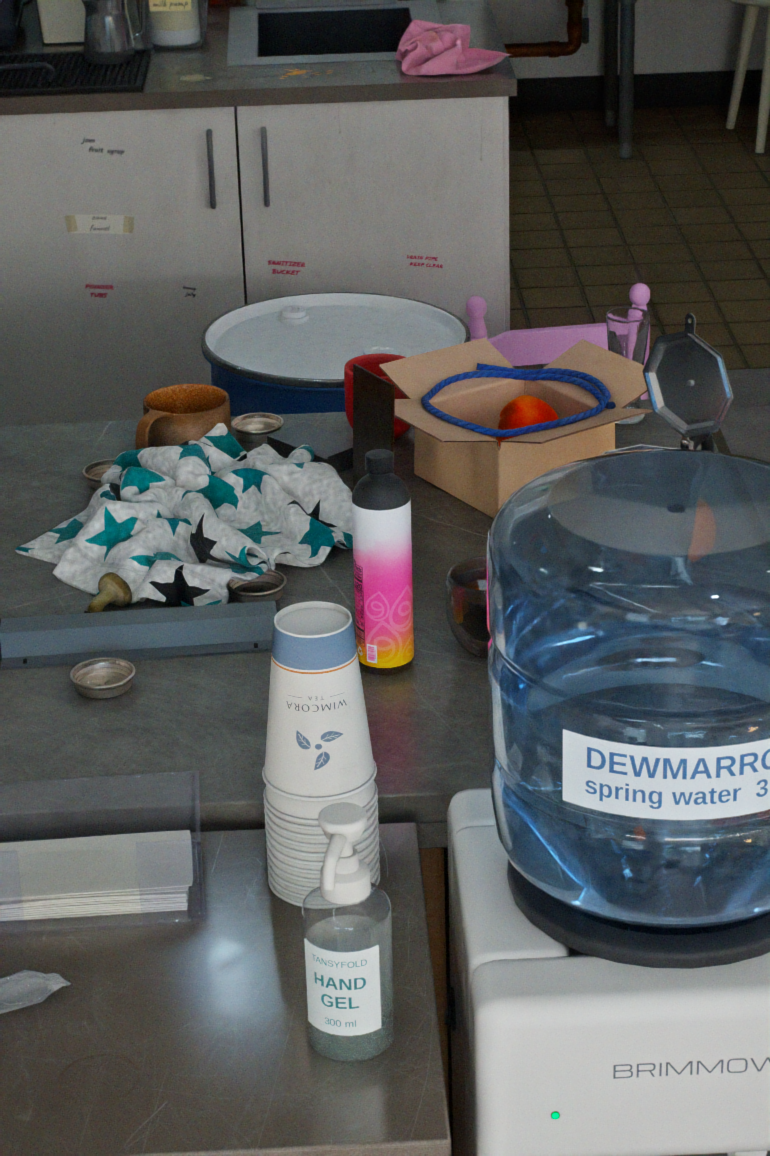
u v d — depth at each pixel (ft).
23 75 14.228
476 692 7.375
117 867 6.435
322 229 14.374
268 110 14.063
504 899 5.996
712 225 21.242
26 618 7.713
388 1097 5.680
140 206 14.267
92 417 14.805
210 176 14.087
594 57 24.594
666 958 5.700
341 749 6.234
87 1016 5.998
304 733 6.205
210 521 8.070
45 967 6.191
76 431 9.340
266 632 7.697
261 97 13.963
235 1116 5.632
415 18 15.385
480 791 6.463
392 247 14.439
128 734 7.198
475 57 14.336
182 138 14.109
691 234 21.031
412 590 7.445
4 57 14.705
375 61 14.437
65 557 8.189
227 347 12.164
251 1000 6.040
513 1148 5.747
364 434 8.343
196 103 13.961
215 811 6.844
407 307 12.698
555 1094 5.687
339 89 13.964
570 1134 5.737
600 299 19.585
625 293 19.699
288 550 8.269
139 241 14.356
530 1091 5.680
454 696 7.356
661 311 19.292
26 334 14.565
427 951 6.211
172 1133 5.583
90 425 9.392
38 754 7.105
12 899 6.331
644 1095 5.699
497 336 13.284
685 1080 5.686
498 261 14.505
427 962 6.166
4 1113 5.665
